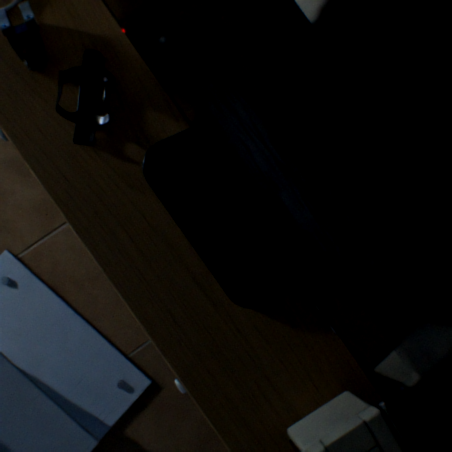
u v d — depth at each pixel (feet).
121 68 2.846
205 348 2.784
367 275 1.734
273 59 1.356
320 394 2.826
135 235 2.790
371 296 1.828
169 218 2.814
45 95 2.796
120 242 2.780
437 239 1.249
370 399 2.850
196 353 2.778
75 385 4.311
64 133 2.792
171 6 1.782
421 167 2.627
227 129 2.091
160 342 2.764
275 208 2.199
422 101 2.305
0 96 2.773
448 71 2.056
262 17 1.271
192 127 2.608
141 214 2.801
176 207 2.782
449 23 1.903
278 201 2.091
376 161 1.250
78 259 4.424
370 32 2.324
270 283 2.802
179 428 4.407
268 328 2.824
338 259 1.892
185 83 2.220
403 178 1.252
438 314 1.438
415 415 2.287
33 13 2.754
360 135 1.249
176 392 4.426
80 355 4.332
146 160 2.784
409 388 2.114
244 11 1.331
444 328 1.460
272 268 2.809
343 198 1.515
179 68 2.160
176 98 2.521
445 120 2.250
